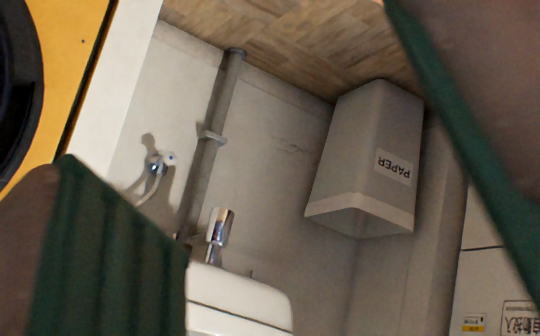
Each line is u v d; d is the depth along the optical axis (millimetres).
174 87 1819
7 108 1240
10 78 1208
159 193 1741
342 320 1966
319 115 2056
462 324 1604
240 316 1379
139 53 1402
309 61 1862
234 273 1417
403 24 58
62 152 1322
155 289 79
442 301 1716
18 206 72
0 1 1218
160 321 78
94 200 75
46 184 73
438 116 52
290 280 1899
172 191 1761
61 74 1313
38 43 1253
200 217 1790
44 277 64
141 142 1741
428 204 1827
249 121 1924
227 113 1845
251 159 1905
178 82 1829
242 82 1936
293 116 2008
